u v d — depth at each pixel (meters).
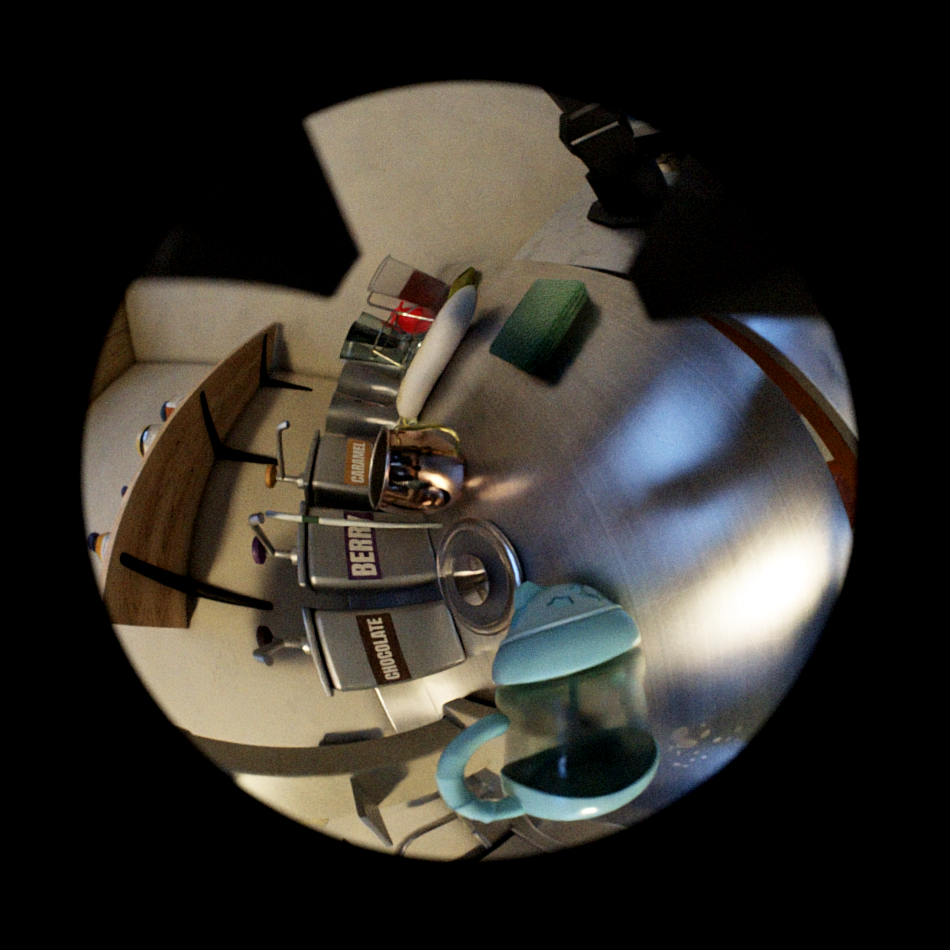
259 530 0.119
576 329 0.130
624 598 0.084
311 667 0.175
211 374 0.139
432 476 0.184
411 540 0.251
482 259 0.489
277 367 0.532
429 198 0.205
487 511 0.196
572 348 0.135
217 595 0.105
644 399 0.091
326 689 0.071
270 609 0.199
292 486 0.403
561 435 0.143
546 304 0.128
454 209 0.268
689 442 0.066
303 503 0.185
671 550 0.068
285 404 0.503
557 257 0.174
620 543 0.097
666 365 0.074
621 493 0.102
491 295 0.235
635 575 0.083
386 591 0.253
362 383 0.441
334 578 0.164
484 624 0.162
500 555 0.162
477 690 0.156
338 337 0.591
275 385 0.497
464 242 0.410
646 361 0.086
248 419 0.369
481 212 0.291
